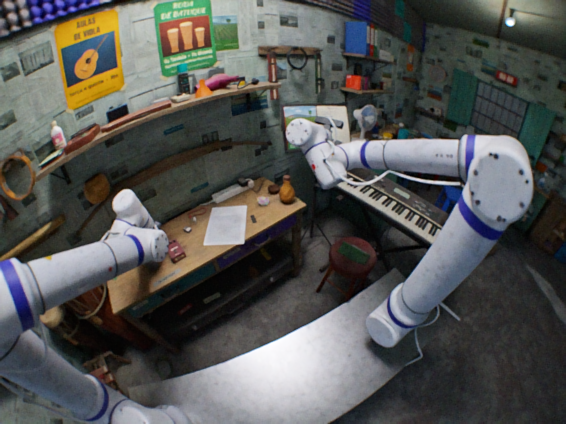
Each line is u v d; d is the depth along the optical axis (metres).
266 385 0.647
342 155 0.710
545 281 1.138
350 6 1.096
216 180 1.317
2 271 0.114
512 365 0.709
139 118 0.651
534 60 0.856
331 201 2.337
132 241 0.488
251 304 1.559
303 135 0.679
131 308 0.793
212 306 1.252
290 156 1.637
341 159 0.708
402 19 1.520
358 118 1.636
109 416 0.280
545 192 1.349
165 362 1.132
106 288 0.878
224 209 1.258
